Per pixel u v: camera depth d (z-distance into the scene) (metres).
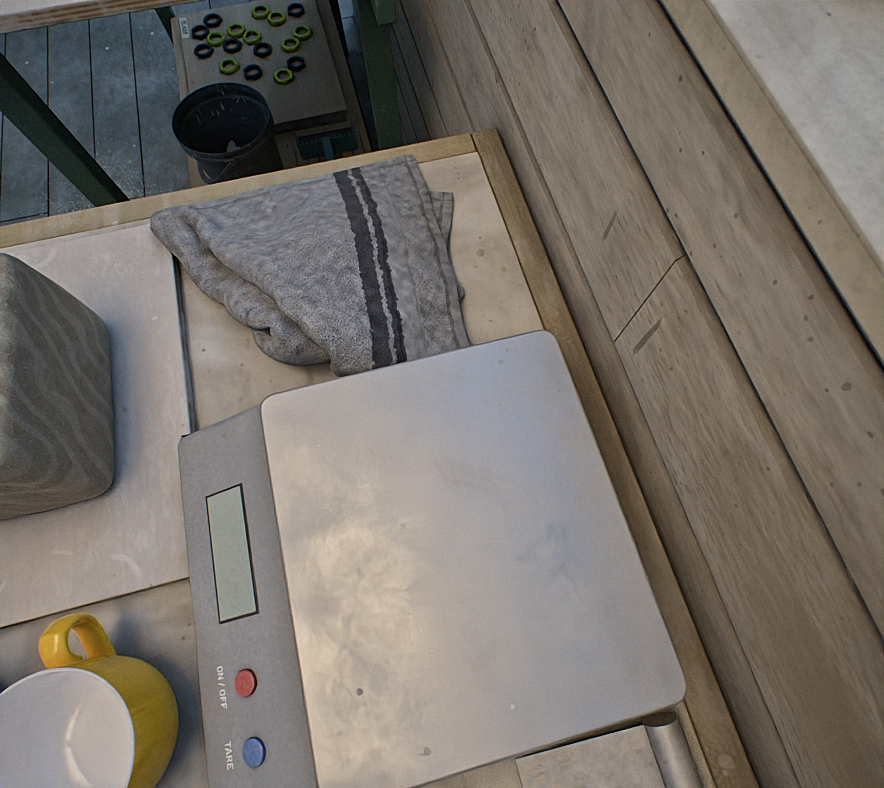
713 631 0.343
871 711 0.221
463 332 0.418
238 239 0.421
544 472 0.308
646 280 0.313
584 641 0.277
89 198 0.788
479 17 0.494
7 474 0.287
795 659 0.262
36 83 1.621
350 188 0.463
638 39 0.261
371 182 0.475
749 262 0.225
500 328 0.436
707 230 0.246
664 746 0.314
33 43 1.682
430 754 0.258
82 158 0.733
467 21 0.534
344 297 0.382
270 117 1.068
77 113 1.578
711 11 0.210
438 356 0.334
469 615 0.281
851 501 0.203
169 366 0.410
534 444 0.314
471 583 0.286
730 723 0.339
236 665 0.304
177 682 0.344
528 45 0.398
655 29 0.247
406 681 0.270
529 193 0.481
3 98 0.622
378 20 0.593
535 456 0.311
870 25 0.204
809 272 0.196
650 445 0.366
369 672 0.271
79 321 0.375
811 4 0.208
